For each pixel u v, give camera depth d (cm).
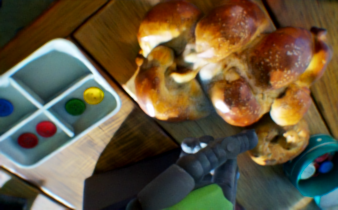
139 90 28.7
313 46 30.6
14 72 28.5
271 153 39.7
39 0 94.6
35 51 27.3
